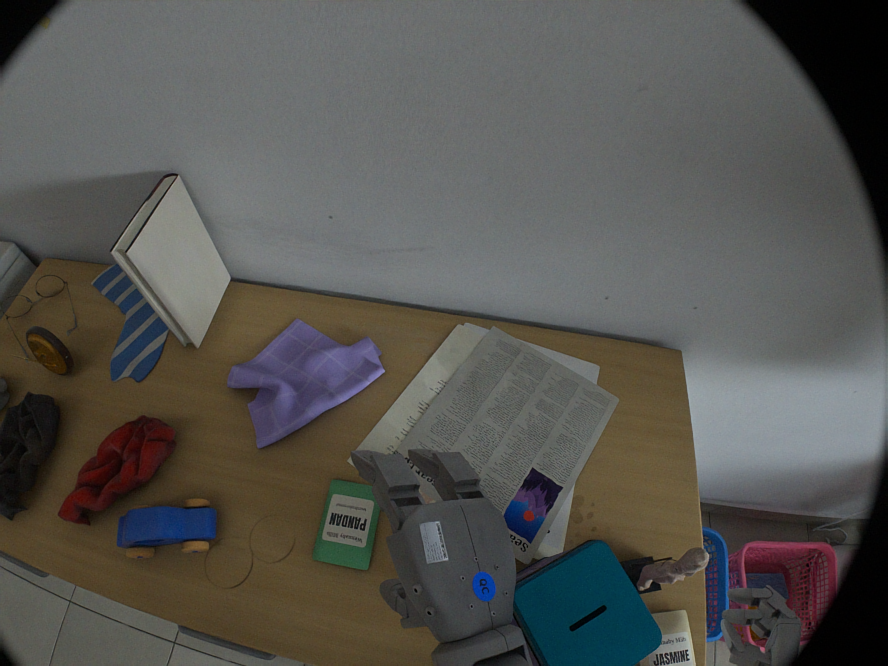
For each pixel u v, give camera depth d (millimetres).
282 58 409
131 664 1128
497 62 376
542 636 327
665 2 298
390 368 645
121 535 490
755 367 668
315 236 626
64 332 693
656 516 525
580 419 595
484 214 532
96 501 511
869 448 802
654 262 537
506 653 252
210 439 592
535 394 615
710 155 400
